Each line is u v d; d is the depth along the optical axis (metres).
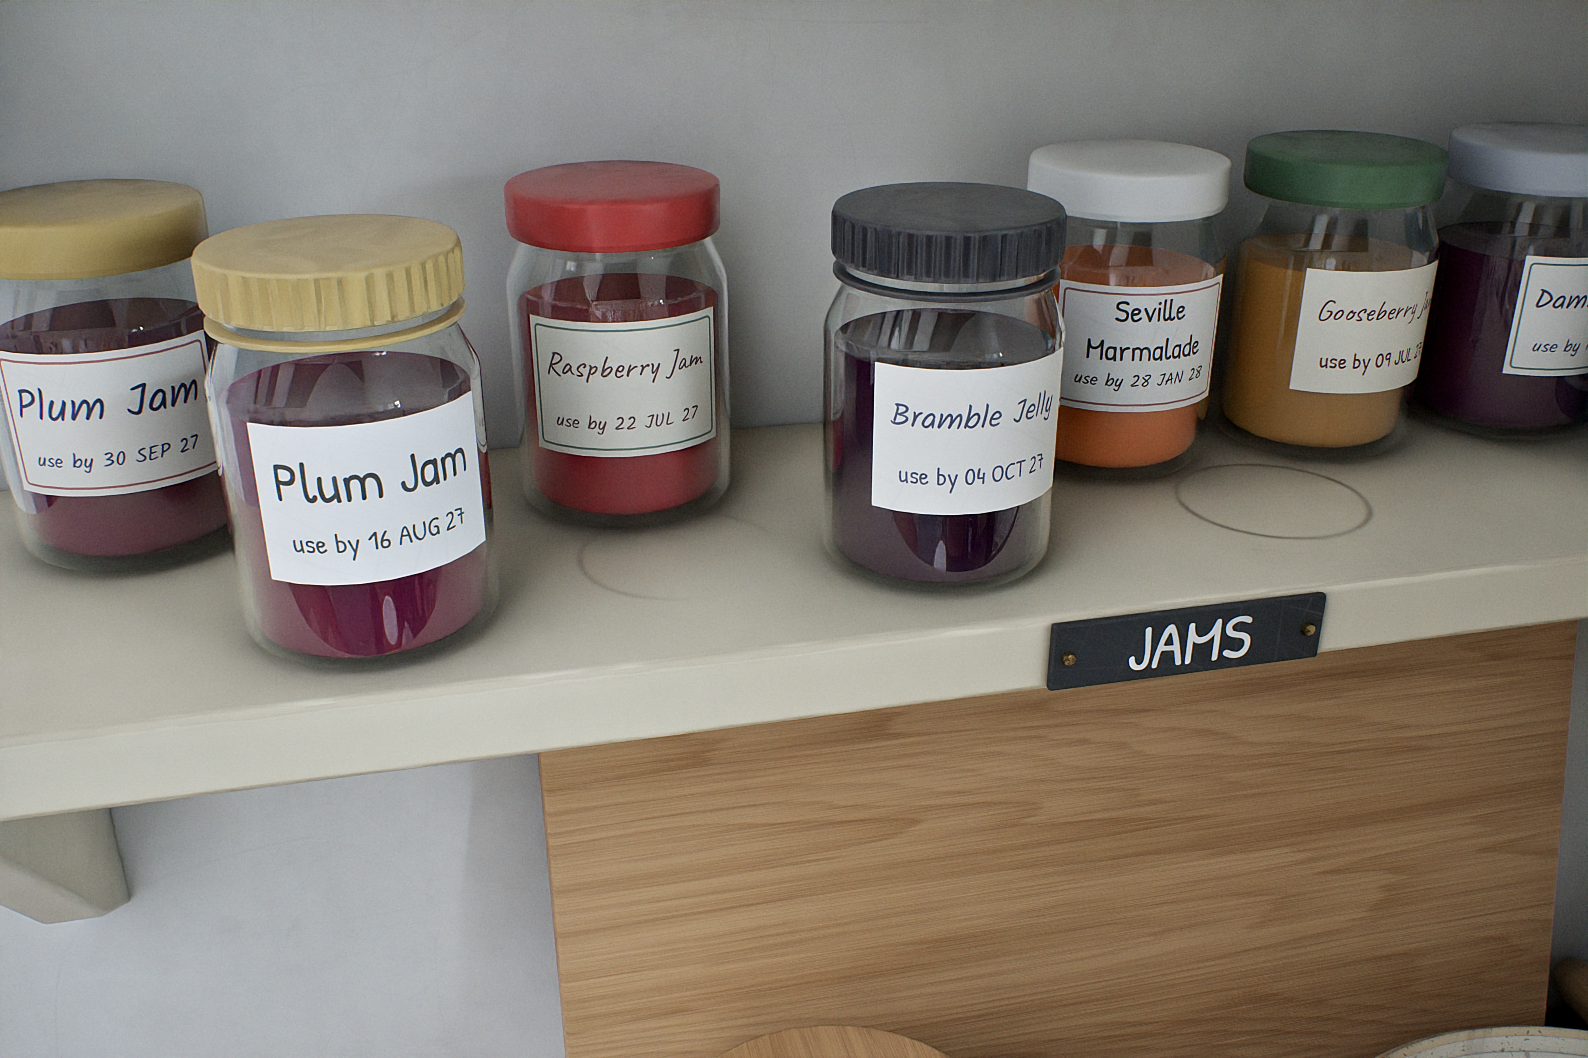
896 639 0.407
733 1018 0.596
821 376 0.554
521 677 0.386
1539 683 0.652
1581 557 0.454
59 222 0.398
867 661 0.407
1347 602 0.439
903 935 0.606
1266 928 0.647
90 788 0.368
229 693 0.377
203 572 0.441
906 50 0.513
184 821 0.566
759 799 0.578
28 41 0.449
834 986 0.604
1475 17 0.558
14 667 0.389
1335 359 0.502
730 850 0.580
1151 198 0.462
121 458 0.422
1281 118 0.556
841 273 0.412
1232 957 0.646
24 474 0.426
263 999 0.607
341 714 0.376
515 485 0.502
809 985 0.601
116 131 0.464
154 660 0.393
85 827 0.518
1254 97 0.550
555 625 0.411
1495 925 0.677
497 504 0.487
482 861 0.605
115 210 0.412
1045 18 0.520
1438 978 0.676
